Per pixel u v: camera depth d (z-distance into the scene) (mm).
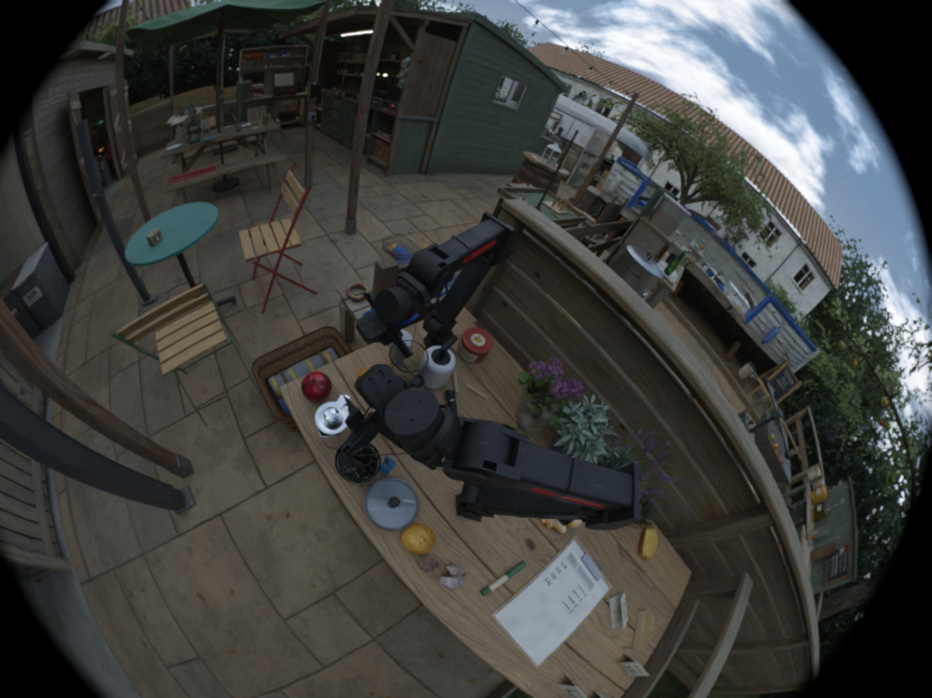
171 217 996
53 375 251
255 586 825
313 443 609
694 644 682
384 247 2397
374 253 2311
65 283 979
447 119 3074
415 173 3683
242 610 725
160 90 2502
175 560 716
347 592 952
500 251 638
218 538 886
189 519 870
